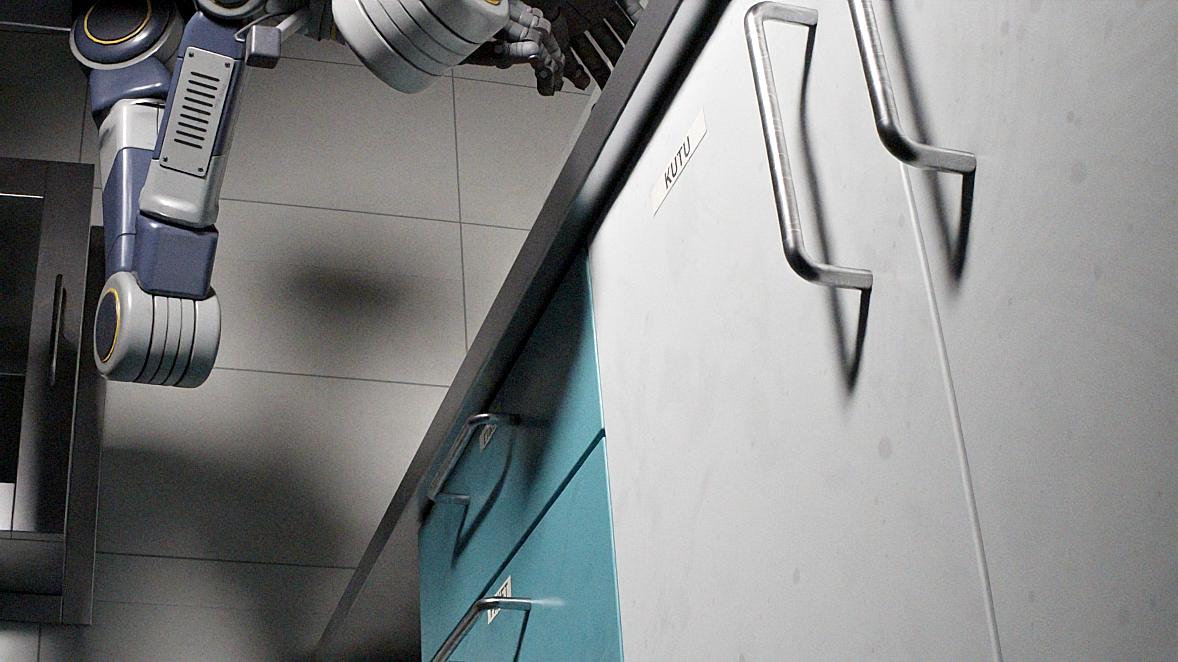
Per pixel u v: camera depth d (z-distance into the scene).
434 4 0.947
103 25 1.337
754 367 0.807
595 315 1.074
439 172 2.441
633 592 0.967
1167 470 0.476
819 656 0.713
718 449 0.849
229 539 2.119
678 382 0.913
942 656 0.606
